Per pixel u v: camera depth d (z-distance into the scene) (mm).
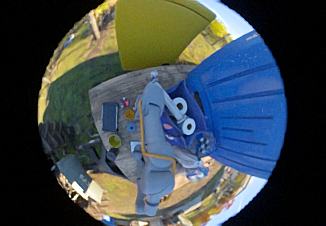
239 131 288
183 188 1365
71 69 498
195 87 577
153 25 308
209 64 370
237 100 269
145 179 100
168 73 649
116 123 463
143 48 612
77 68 598
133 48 585
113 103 459
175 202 1275
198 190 1642
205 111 571
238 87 236
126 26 259
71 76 545
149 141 163
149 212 60
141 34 403
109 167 491
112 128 452
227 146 399
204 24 209
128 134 522
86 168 395
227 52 205
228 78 282
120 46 500
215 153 546
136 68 1020
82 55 579
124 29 288
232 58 185
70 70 485
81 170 244
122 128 509
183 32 375
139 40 481
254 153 141
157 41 521
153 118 202
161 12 161
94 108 428
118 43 445
